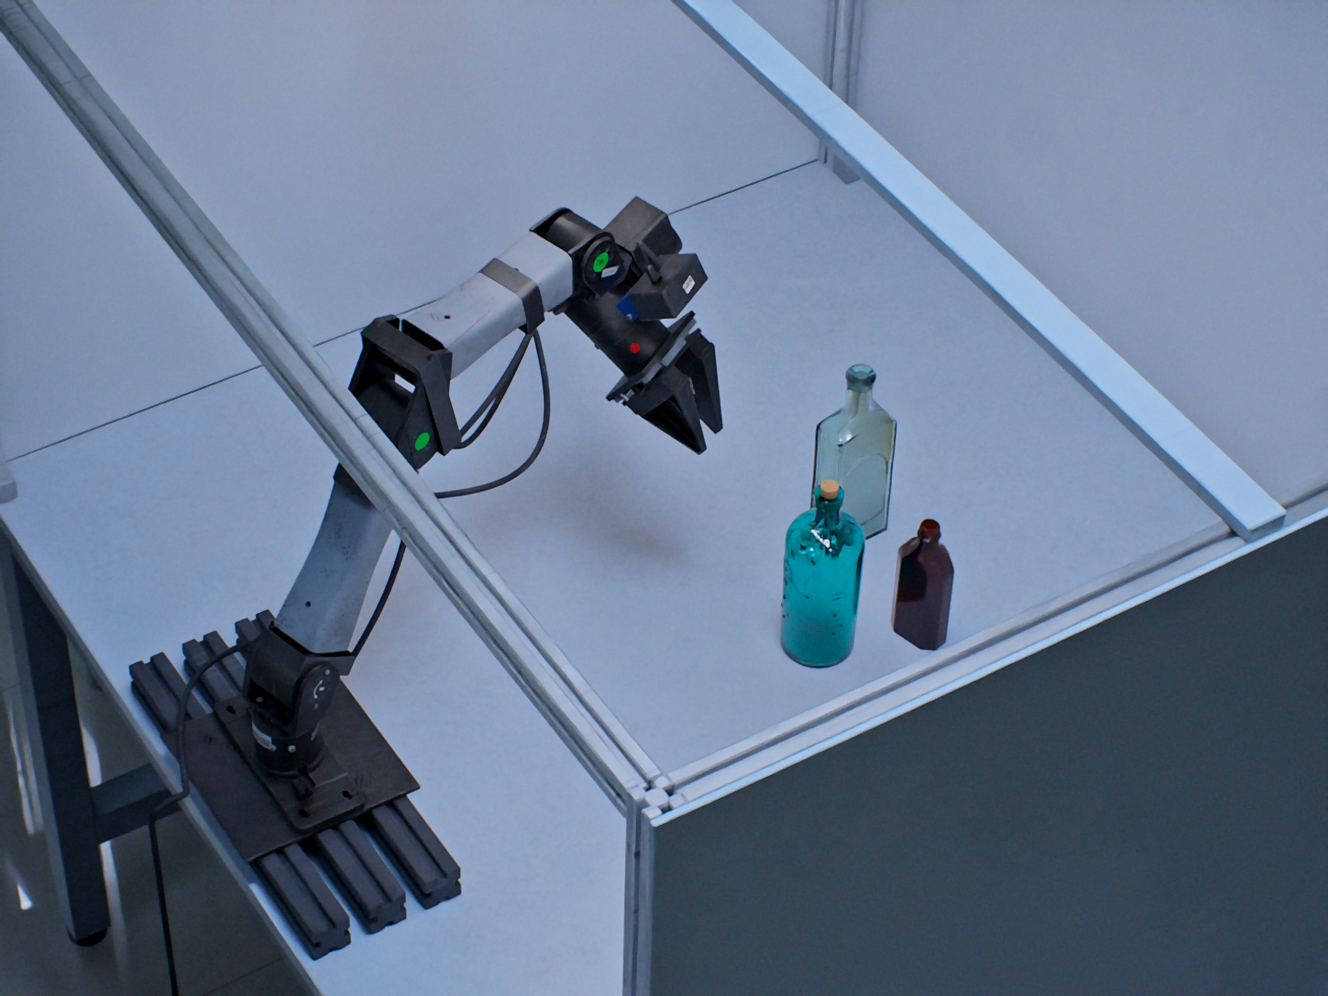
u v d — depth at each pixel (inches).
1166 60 128.98
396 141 138.98
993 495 137.68
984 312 146.60
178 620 130.99
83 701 168.67
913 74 146.46
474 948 118.97
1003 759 90.19
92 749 166.21
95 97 105.21
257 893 120.59
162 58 129.14
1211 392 134.62
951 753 88.48
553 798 124.50
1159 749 94.76
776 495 137.35
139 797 152.21
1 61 124.76
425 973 118.04
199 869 160.50
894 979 94.39
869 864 89.66
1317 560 93.21
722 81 147.81
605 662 129.91
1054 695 89.62
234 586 132.51
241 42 130.90
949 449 139.75
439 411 116.57
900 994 95.14
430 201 142.28
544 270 118.78
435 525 91.07
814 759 84.92
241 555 133.86
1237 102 125.83
